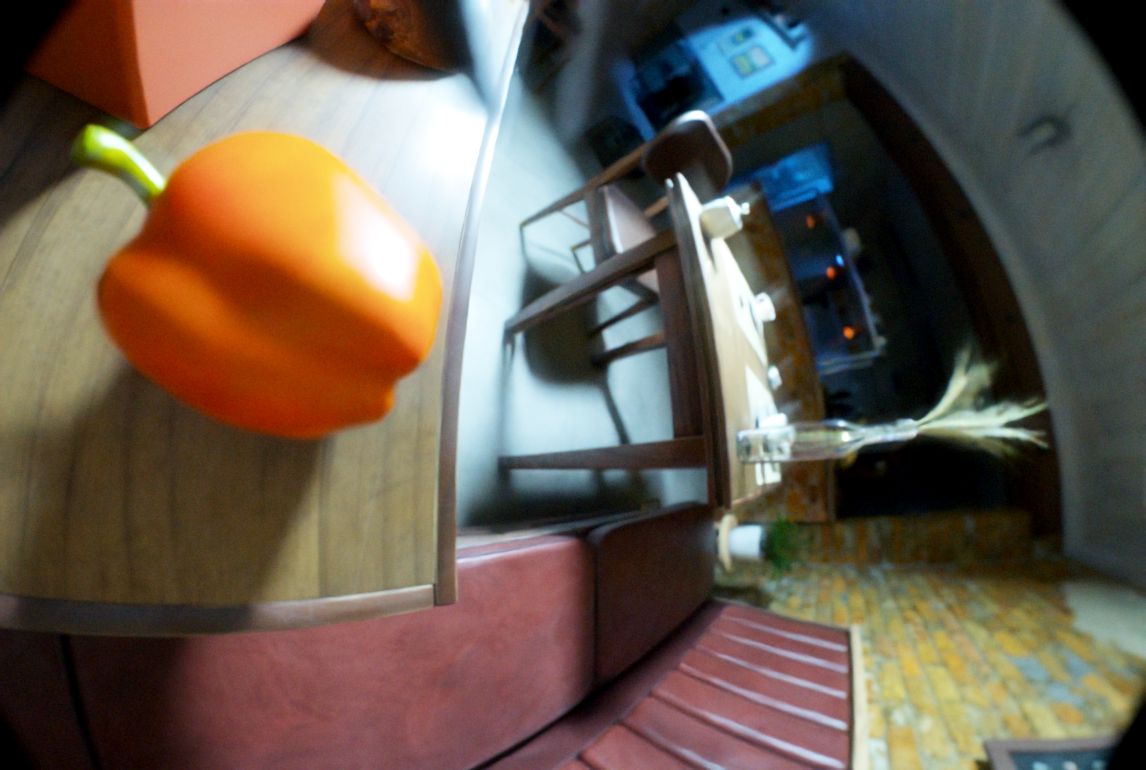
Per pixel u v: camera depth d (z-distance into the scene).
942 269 2.278
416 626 0.349
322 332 0.054
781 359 2.240
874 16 1.057
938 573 1.132
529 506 1.088
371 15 0.103
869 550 1.587
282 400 0.053
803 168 5.158
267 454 0.085
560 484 1.214
